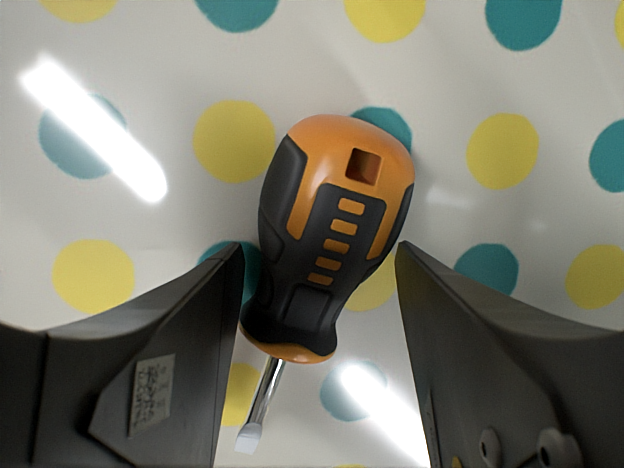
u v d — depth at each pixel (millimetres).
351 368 174
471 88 154
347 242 121
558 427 54
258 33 142
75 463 55
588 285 177
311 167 118
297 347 134
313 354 136
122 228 151
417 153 157
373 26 145
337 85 148
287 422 176
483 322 78
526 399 62
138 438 70
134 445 69
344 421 179
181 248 155
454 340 91
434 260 117
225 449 176
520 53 153
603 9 153
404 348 175
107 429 60
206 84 144
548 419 56
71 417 54
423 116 154
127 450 67
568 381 53
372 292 167
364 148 117
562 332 66
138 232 152
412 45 148
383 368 176
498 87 155
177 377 87
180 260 156
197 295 98
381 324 171
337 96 149
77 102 141
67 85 139
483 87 154
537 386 59
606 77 158
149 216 151
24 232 148
